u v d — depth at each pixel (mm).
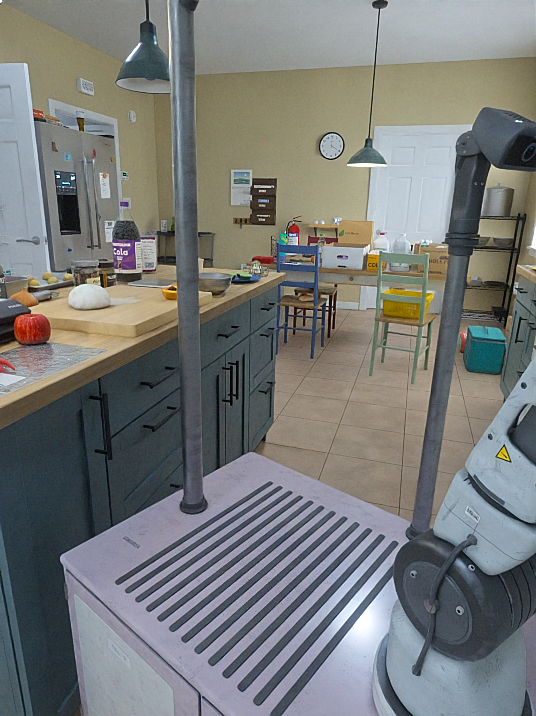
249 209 6104
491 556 470
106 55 5106
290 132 5696
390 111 5327
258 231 6151
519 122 626
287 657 671
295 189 5867
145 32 1761
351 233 4387
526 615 505
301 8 3800
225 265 6415
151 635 699
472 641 486
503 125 631
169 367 1321
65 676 1055
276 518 969
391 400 3211
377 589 792
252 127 5807
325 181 5739
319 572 829
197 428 932
